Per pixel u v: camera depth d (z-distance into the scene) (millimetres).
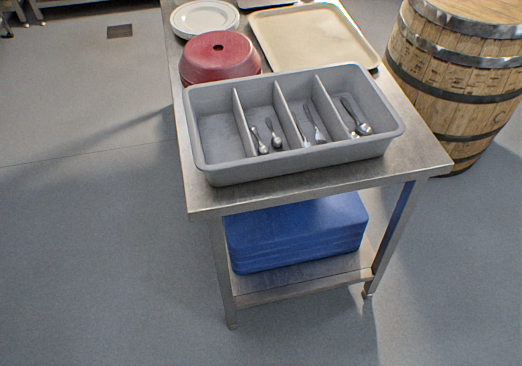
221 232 1122
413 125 1163
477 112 1786
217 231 1114
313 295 1763
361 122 1136
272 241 1446
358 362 1584
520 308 1716
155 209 2068
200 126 1165
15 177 2217
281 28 1498
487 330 1658
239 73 1215
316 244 1531
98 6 3436
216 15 1517
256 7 1595
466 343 1626
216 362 1590
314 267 1606
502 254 1881
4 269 1859
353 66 1194
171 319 1702
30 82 2766
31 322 1700
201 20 1495
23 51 3010
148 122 2492
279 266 1597
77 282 1814
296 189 1018
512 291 1765
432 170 1068
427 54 1713
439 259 1868
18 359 1605
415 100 1860
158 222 2017
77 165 2269
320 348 1620
